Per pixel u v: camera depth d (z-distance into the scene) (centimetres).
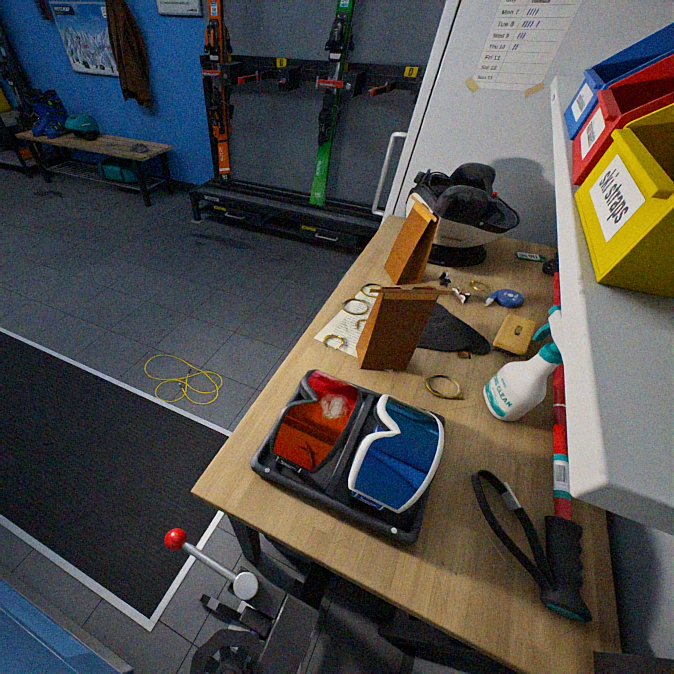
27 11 264.7
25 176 349.0
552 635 39.1
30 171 358.9
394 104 204.0
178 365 171.6
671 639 36.0
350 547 45.3
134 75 246.5
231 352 177.9
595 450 13.3
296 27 198.4
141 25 235.4
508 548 44.7
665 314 18.7
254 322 194.3
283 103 230.6
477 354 69.8
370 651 97.0
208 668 25.3
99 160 344.5
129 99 280.3
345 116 219.9
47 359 173.8
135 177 297.2
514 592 41.9
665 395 14.9
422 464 43.6
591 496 13.0
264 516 48.0
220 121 229.6
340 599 105.3
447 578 42.9
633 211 19.9
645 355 16.5
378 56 191.5
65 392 159.3
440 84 89.9
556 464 51.1
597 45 74.0
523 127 88.7
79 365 170.9
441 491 50.5
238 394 159.2
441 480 51.6
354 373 66.2
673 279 19.0
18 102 304.6
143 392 159.4
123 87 253.4
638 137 25.5
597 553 44.9
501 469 52.8
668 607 37.5
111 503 124.6
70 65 281.9
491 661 51.9
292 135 243.0
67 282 220.8
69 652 75.1
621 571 44.6
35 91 292.0
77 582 108.2
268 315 198.6
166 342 182.9
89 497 126.3
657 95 34.7
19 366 170.4
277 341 183.7
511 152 93.4
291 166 259.7
